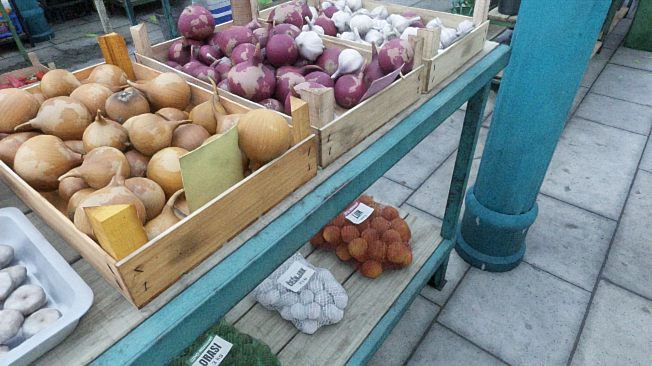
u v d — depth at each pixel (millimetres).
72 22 4369
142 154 561
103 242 395
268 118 495
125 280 400
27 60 2667
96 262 444
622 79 2982
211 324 463
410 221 1486
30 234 465
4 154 556
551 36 1103
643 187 2013
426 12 1030
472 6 2886
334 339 1125
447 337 1404
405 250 1246
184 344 439
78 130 591
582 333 1405
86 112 604
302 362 1075
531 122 1252
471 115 1127
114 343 404
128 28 4166
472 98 1101
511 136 1310
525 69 1189
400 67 646
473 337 1402
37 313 409
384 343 1391
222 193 469
